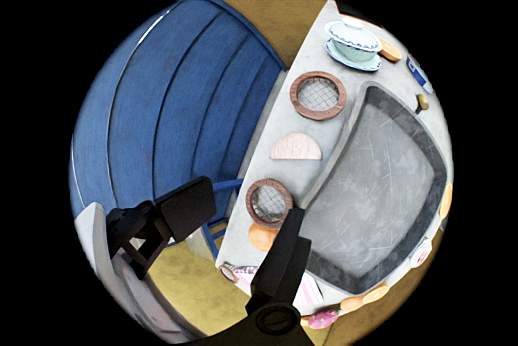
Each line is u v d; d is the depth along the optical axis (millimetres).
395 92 71
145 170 490
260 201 235
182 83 434
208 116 718
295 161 193
